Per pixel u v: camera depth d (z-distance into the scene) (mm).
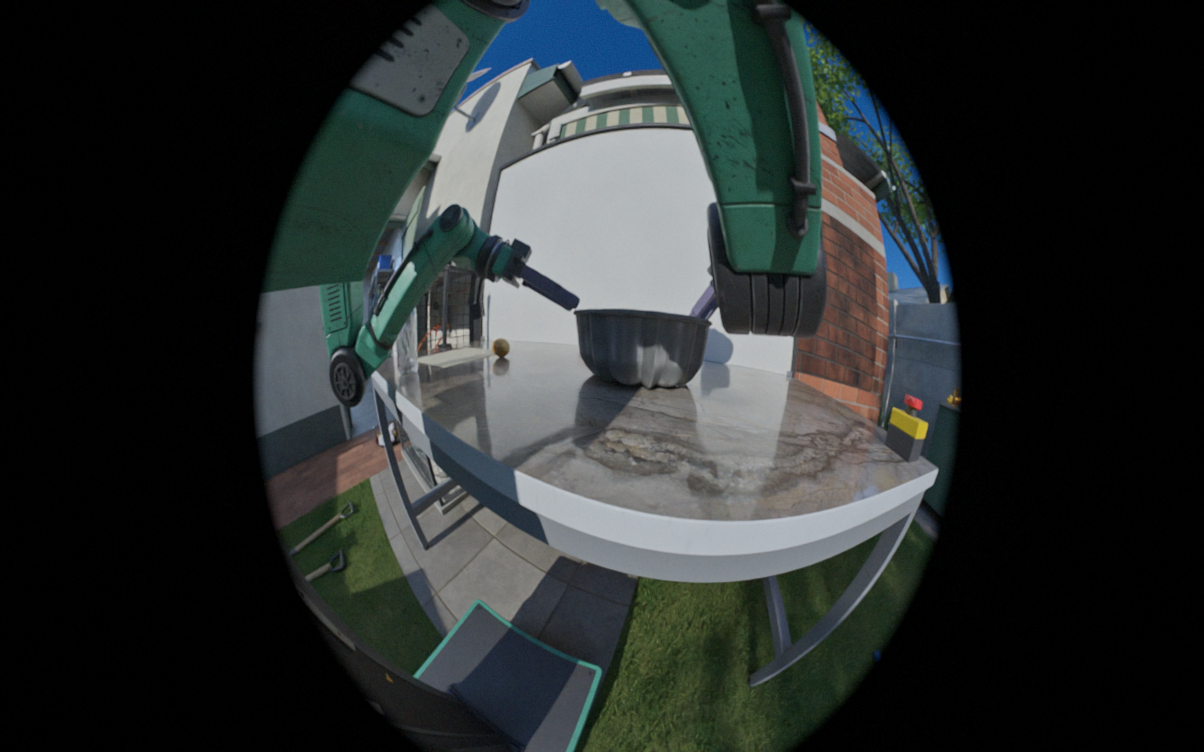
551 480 124
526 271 273
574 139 693
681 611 539
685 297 710
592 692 182
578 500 115
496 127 814
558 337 884
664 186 645
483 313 317
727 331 132
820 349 652
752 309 105
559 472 132
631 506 108
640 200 686
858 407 535
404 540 505
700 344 306
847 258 445
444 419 170
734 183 57
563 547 142
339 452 565
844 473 85
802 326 87
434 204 1174
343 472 475
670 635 439
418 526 534
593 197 735
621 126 605
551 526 141
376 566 264
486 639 241
